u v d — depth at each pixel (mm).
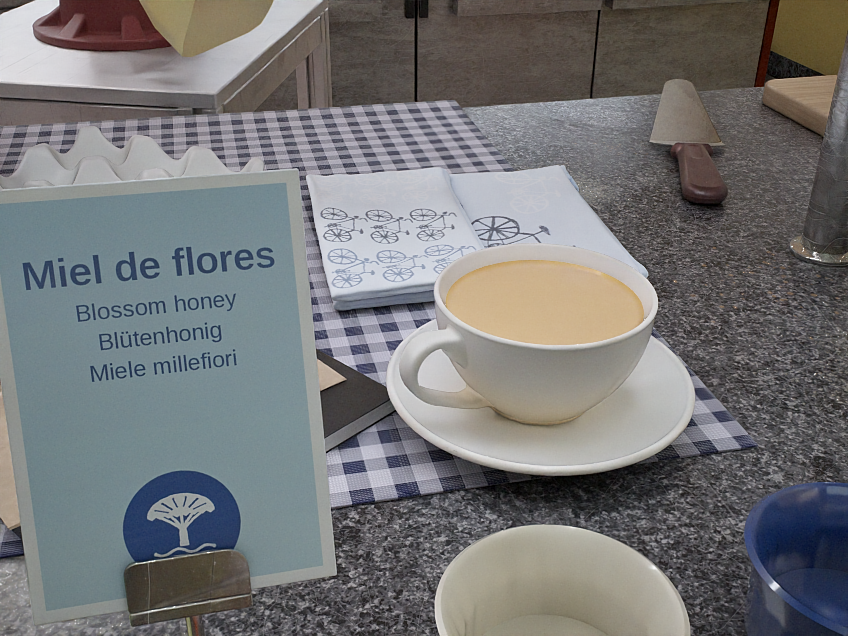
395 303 563
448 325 425
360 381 477
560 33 2023
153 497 239
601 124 864
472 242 599
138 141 699
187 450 239
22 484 232
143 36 1053
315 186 676
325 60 1326
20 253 226
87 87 928
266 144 811
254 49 1056
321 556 250
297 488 246
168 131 835
